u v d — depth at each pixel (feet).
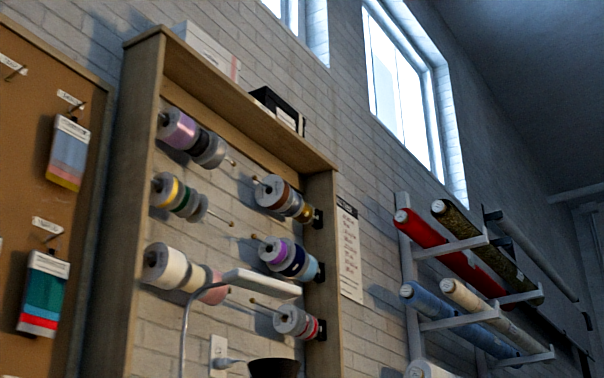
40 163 4.824
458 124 15.628
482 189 15.901
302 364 7.183
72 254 4.848
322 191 8.016
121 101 5.750
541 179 23.397
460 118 15.944
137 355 5.214
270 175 7.167
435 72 16.411
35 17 5.261
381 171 10.664
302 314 6.805
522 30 17.718
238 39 7.902
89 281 5.007
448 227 9.525
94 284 4.981
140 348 5.261
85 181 5.146
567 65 19.084
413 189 11.730
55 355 4.495
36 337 4.408
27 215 4.607
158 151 6.098
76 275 4.827
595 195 26.444
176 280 5.310
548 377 16.439
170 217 5.992
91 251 4.974
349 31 11.142
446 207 9.281
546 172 24.674
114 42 5.986
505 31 17.737
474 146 16.377
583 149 23.265
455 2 16.732
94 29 5.807
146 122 5.436
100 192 5.213
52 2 5.464
